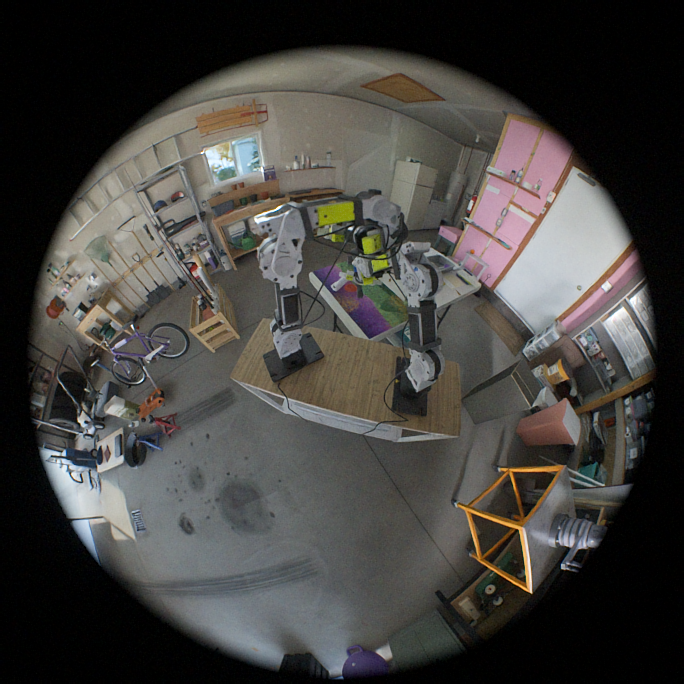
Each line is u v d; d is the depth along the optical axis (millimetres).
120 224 719
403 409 514
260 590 514
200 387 1311
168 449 991
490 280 1869
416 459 1095
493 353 1576
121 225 722
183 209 1277
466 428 1191
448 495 937
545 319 1303
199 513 779
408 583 582
